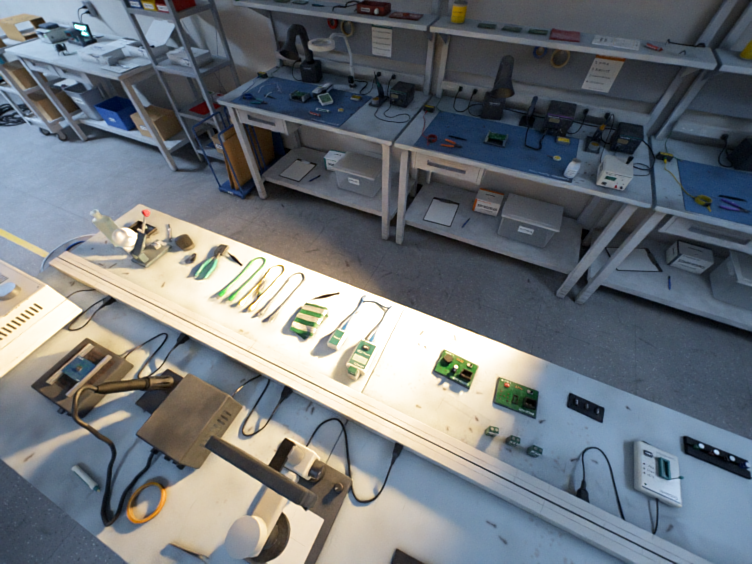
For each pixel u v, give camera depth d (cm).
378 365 106.3
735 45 157.7
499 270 248.1
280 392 101.0
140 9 236.8
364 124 206.4
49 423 95.7
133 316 118.5
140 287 120.7
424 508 82.5
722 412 182.8
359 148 299.5
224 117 293.6
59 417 96.8
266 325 115.9
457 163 189.5
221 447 50.5
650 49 156.5
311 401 99.3
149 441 81.6
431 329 114.5
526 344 209.5
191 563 76.2
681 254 215.0
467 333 113.4
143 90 371.6
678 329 215.7
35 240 271.0
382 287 238.6
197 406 86.9
